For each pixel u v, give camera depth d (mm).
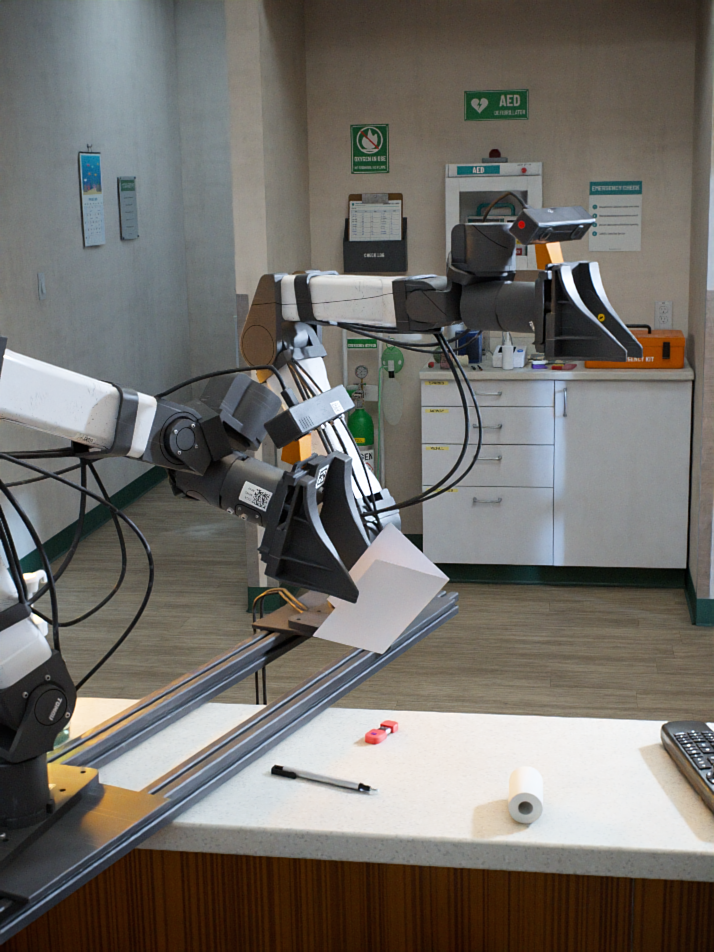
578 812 1285
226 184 7921
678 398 5235
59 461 6145
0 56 5457
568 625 5048
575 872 1228
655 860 1213
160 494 7294
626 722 1492
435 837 1245
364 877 1419
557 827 1257
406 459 5914
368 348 5708
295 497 1218
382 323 1632
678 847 1214
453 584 5583
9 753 1156
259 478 1269
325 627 1293
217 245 8008
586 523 5397
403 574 1241
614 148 5497
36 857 1147
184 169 7942
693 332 5316
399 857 1253
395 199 5675
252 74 4850
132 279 7108
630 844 1222
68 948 1496
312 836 1262
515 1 5437
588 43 5427
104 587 5652
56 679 1180
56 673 1180
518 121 5535
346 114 5639
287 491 1269
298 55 5479
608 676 4531
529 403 5331
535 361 5354
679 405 5240
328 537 1315
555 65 5465
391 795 1330
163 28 7565
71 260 6255
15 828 1175
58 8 6051
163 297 7639
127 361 7048
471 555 5502
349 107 5631
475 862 1241
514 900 1397
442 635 4972
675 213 5513
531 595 5415
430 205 5664
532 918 1398
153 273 7455
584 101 5477
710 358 4804
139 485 7258
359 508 1690
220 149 7883
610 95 5456
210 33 7750
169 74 7688
